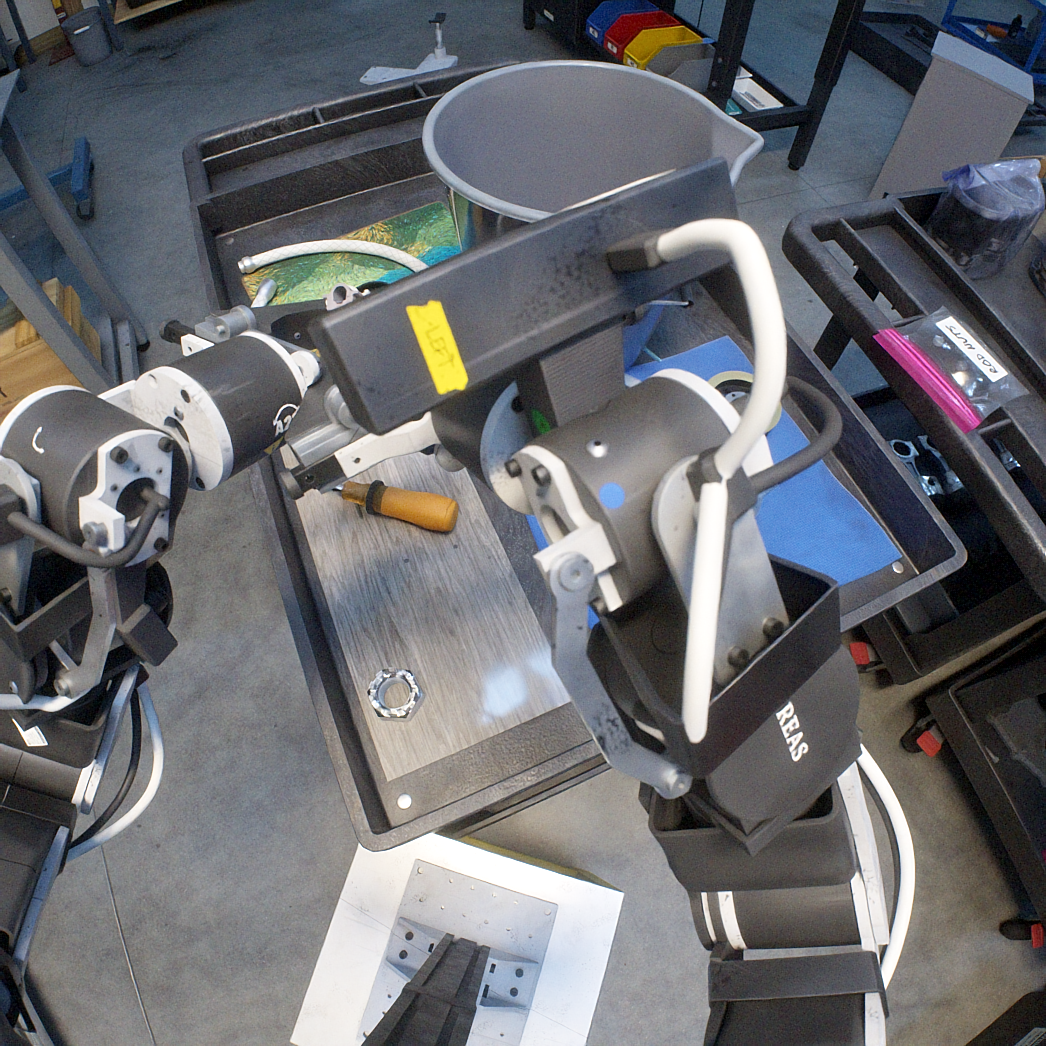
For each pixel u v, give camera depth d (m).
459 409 0.218
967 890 1.177
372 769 0.561
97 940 1.111
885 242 0.849
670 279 0.165
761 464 0.164
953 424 0.668
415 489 0.688
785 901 0.246
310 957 1.126
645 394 0.173
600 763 1.133
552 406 0.171
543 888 0.783
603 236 0.153
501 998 0.708
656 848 1.228
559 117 0.660
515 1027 0.701
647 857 1.221
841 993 0.214
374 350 0.137
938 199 0.885
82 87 2.647
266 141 0.896
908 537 0.653
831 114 2.468
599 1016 1.091
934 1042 1.042
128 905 1.148
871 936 0.230
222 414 0.241
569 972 0.739
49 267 1.986
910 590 0.576
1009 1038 0.938
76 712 0.276
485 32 2.729
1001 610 0.916
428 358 0.143
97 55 2.739
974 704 1.082
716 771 0.172
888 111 2.524
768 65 2.655
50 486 0.192
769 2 3.061
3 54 2.450
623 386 0.181
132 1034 1.034
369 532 0.665
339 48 2.666
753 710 0.167
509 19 2.805
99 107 2.518
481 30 2.740
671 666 0.198
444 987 0.504
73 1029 1.022
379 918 0.763
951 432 0.671
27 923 0.220
